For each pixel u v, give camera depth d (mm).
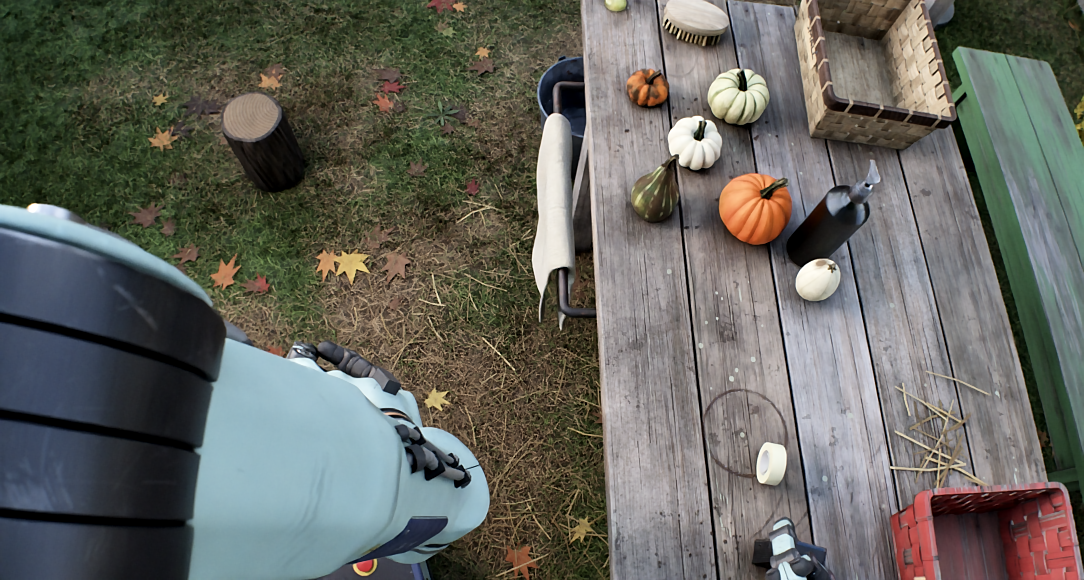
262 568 203
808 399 929
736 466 880
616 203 998
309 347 673
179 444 151
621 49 1108
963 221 1088
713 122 1080
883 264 1030
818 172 1076
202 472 164
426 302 1762
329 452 214
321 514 210
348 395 245
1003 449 947
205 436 166
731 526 850
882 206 1071
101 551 124
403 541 329
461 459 499
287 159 1728
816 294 939
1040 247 1614
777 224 945
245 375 191
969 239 1076
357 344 1694
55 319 121
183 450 151
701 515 850
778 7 1204
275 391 199
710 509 867
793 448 900
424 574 1345
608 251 967
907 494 900
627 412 884
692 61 1122
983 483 916
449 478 391
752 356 940
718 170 1047
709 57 1131
